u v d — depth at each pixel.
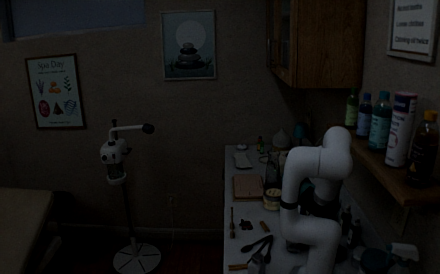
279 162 1.620
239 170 1.760
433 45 0.663
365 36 1.083
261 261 0.918
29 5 2.002
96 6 2.000
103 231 2.479
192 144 2.195
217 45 1.962
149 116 2.139
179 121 2.142
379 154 0.853
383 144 0.851
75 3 1.995
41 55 2.020
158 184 2.315
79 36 1.970
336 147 0.723
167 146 2.208
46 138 2.233
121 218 2.439
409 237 0.791
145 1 1.957
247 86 2.042
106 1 1.987
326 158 0.709
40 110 2.152
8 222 1.333
